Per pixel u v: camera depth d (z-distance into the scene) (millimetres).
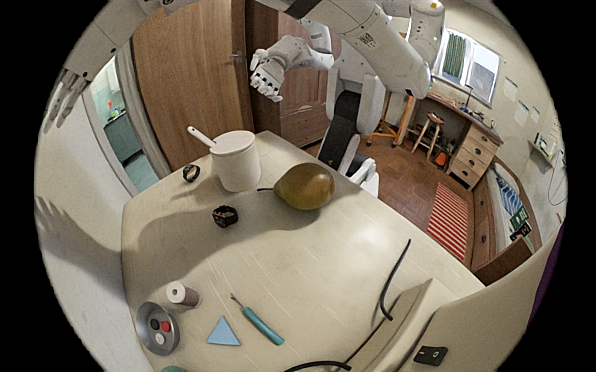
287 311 154
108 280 92
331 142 630
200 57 774
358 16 104
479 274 577
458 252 842
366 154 1773
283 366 103
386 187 1384
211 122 1179
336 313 152
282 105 1186
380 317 142
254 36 911
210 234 223
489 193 903
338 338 129
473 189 1373
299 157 372
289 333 134
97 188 147
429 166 1696
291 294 170
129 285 127
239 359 103
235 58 964
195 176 318
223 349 109
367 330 132
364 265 196
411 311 99
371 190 821
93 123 130
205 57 800
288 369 98
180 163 1158
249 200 276
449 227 1026
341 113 568
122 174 276
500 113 778
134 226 209
